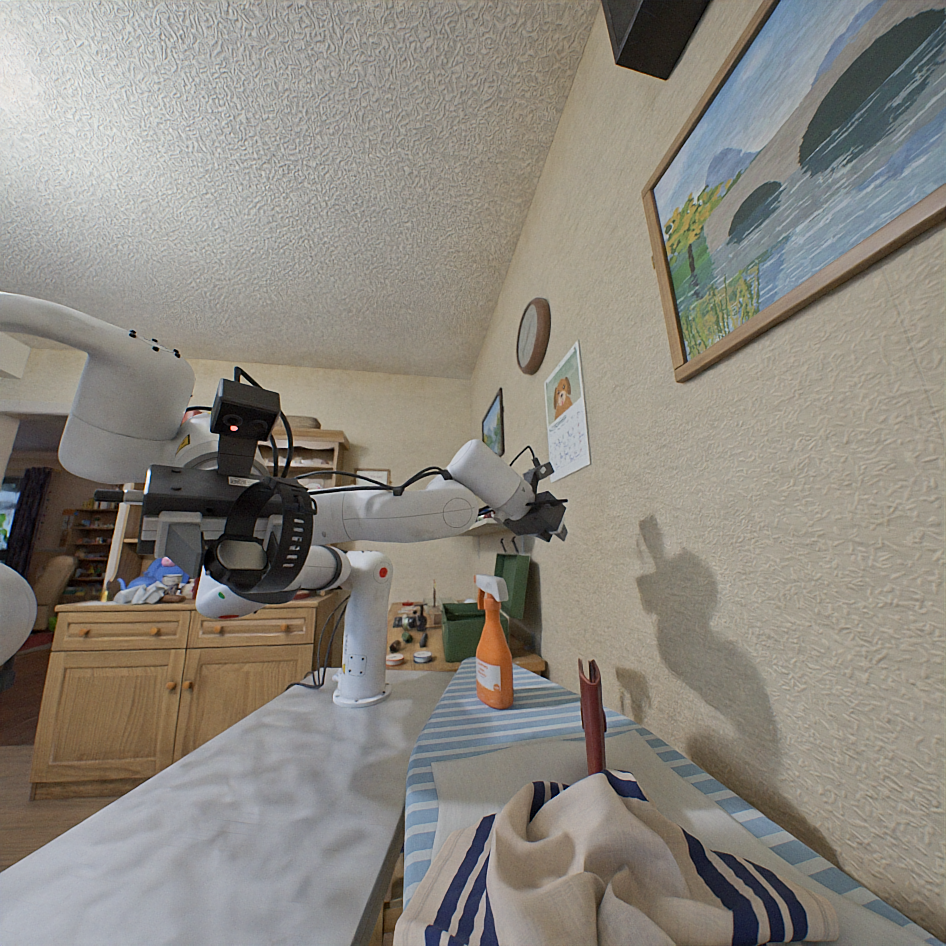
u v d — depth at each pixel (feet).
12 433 6.860
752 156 1.335
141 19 2.562
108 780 4.599
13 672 0.674
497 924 0.680
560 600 3.122
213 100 3.134
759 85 1.295
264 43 2.766
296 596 5.766
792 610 1.187
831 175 1.060
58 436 14.804
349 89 3.109
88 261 4.886
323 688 2.383
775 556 1.256
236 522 0.758
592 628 2.550
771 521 1.276
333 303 5.980
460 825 1.011
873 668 0.952
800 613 1.160
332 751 1.619
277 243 4.751
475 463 1.615
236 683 5.140
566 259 3.180
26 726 6.294
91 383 0.836
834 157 1.050
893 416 0.932
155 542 0.714
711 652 1.516
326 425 7.836
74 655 4.797
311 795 1.313
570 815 0.970
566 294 3.166
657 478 1.911
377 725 1.872
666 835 0.892
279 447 6.877
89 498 17.272
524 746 1.434
